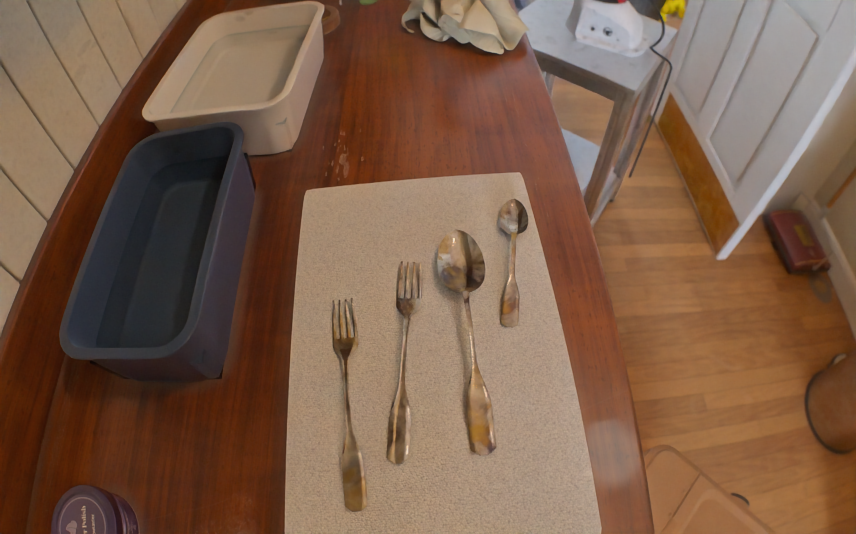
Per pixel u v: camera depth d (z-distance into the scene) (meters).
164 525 0.342
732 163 1.365
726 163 1.411
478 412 0.382
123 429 0.390
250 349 0.433
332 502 0.351
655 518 0.703
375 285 0.461
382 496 0.353
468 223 0.497
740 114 1.282
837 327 1.323
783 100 1.055
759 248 1.532
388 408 0.394
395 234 0.494
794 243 1.446
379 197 0.524
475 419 0.379
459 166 0.549
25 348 0.372
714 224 1.502
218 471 0.369
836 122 1.178
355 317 0.439
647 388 1.286
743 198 1.312
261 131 0.538
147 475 0.366
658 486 0.733
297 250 0.494
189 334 0.338
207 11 0.773
